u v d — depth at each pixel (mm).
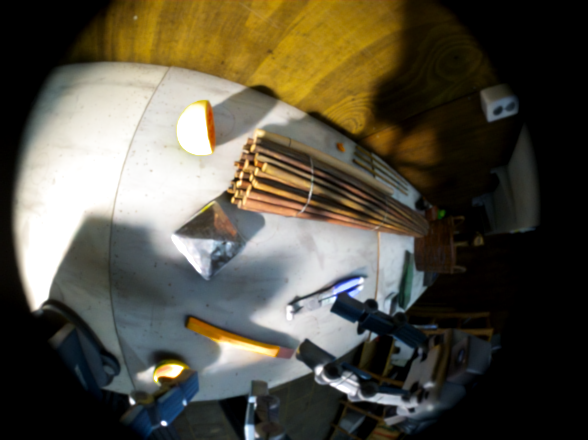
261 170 197
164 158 210
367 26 143
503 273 620
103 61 138
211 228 207
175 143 221
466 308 949
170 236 202
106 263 148
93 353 81
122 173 175
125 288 154
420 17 82
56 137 100
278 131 324
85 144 140
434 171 558
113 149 170
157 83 210
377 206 325
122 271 157
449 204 1010
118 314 138
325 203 244
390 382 1041
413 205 714
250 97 303
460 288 1118
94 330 107
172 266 197
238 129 279
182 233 192
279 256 283
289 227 302
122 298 148
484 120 193
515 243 538
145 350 143
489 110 133
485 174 432
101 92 149
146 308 164
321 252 333
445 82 177
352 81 268
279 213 250
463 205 992
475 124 228
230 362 204
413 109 291
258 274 259
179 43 179
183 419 565
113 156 170
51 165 98
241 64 249
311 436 1076
